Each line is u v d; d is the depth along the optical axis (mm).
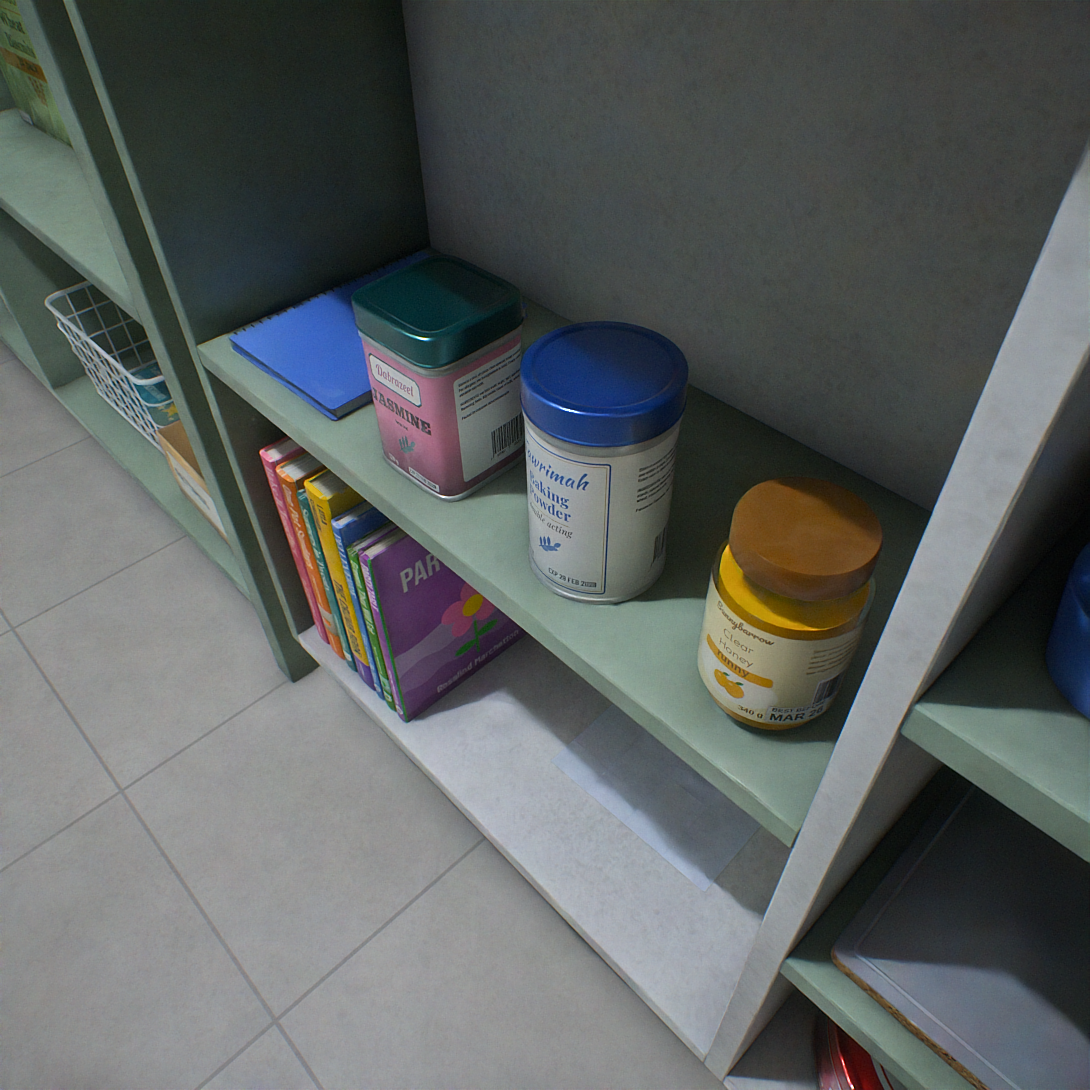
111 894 896
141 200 588
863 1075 557
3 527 1286
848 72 427
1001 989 433
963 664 299
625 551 449
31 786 985
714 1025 649
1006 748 275
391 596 718
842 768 334
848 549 347
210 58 568
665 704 429
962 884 471
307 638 915
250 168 624
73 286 1209
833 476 547
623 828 760
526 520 523
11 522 1294
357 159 680
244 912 881
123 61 534
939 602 257
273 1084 773
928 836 490
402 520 536
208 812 959
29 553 1247
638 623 466
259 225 651
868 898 466
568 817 768
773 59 452
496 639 875
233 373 638
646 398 393
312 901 888
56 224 850
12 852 930
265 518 804
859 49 418
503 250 701
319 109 638
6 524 1291
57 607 1174
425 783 980
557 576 472
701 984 669
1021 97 378
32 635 1140
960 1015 425
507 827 763
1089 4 344
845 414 534
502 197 668
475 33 600
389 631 741
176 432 1075
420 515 528
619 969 682
